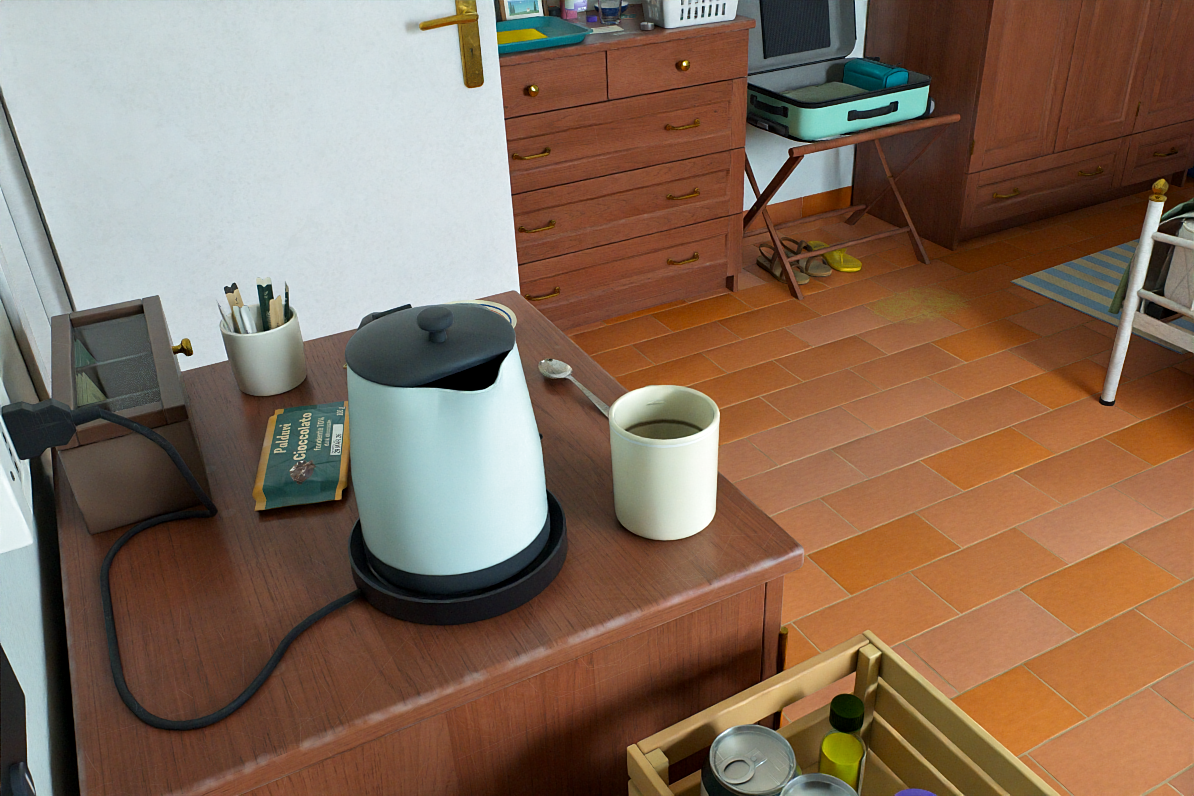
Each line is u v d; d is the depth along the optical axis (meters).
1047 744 1.713
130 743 0.618
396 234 2.197
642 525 0.757
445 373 0.645
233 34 1.876
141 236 1.958
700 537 0.766
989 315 3.093
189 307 2.061
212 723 0.627
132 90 1.840
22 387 0.992
